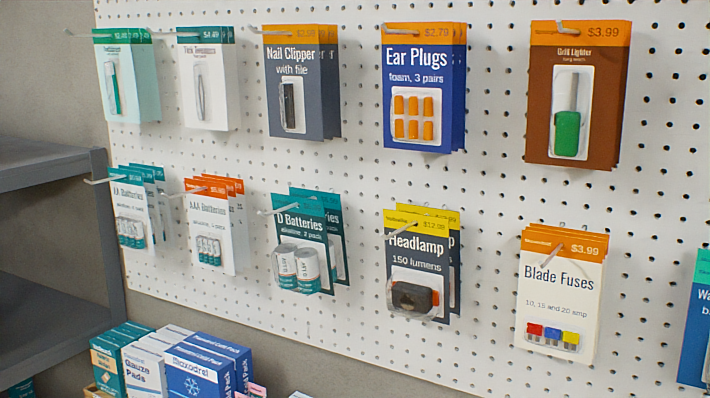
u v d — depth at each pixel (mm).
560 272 682
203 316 1154
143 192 1008
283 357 1067
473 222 786
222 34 876
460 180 781
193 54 897
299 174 916
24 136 1326
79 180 1257
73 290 1373
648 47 632
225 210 928
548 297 697
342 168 873
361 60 814
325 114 812
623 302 710
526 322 720
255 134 942
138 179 1004
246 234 972
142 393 1084
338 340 957
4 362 1085
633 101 652
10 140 1294
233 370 986
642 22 629
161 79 1021
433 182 802
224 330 1132
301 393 997
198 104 917
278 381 1089
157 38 1003
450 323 842
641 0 624
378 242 871
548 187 724
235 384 995
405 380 939
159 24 993
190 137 1019
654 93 639
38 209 1367
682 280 670
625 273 726
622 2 634
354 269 906
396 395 956
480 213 781
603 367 742
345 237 900
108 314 1270
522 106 717
